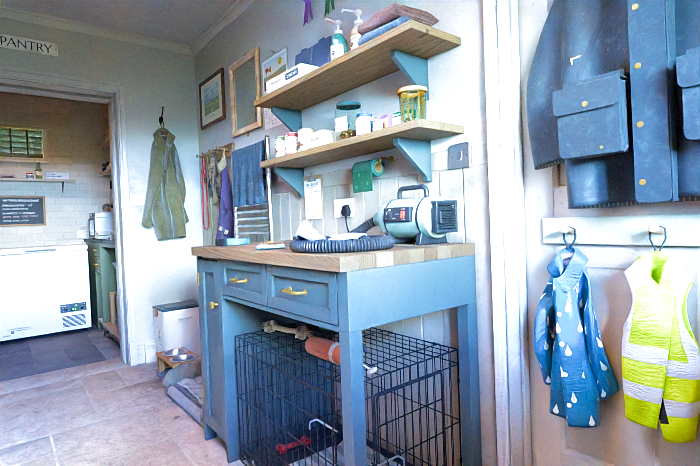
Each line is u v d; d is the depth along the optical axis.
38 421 2.292
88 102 4.791
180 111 3.387
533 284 1.427
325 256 1.168
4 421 2.308
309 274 1.271
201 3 2.763
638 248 1.187
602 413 1.290
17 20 2.762
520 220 1.423
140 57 3.211
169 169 3.249
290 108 2.227
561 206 1.345
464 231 1.514
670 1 1.015
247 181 2.577
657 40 1.010
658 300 1.093
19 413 2.403
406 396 1.768
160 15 2.898
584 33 1.190
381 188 1.829
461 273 1.428
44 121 4.539
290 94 1.983
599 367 1.247
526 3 1.404
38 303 4.045
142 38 3.198
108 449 1.972
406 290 1.269
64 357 3.433
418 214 1.443
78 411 2.398
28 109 4.460
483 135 1.435
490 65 1.382
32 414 2.383
